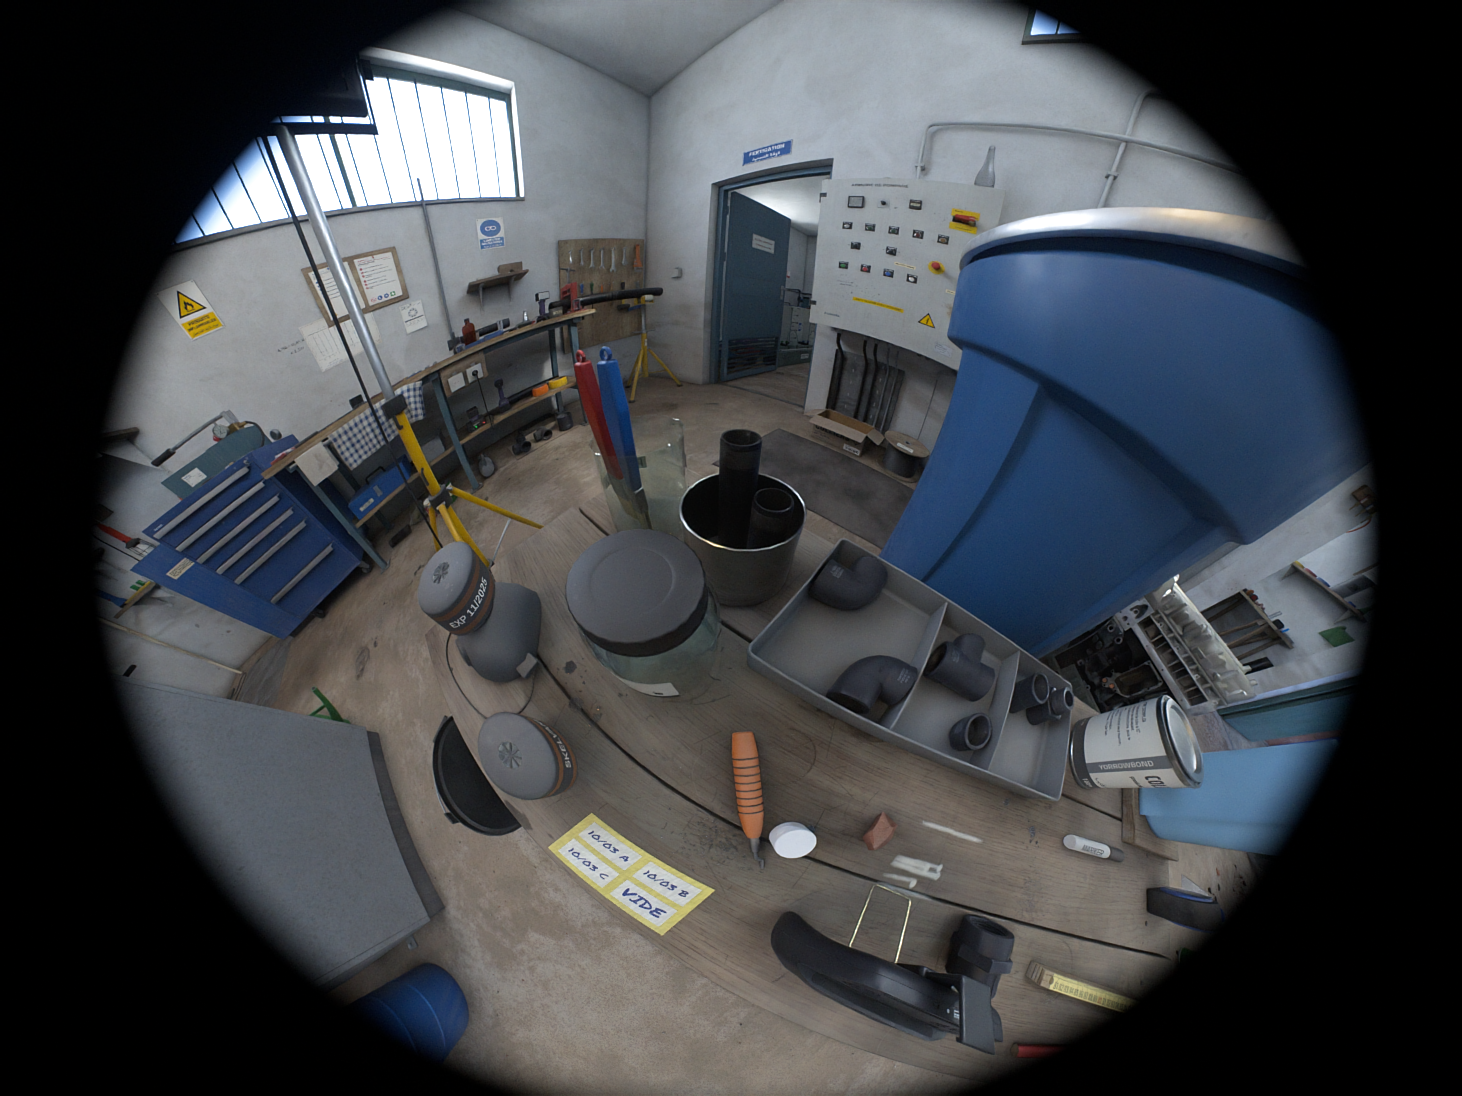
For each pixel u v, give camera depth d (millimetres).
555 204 544
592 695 208
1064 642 208
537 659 222
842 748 183
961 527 323
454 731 293
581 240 913
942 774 141
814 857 100
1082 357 71
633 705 207
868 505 1200
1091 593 149
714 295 1567
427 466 352
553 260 931
